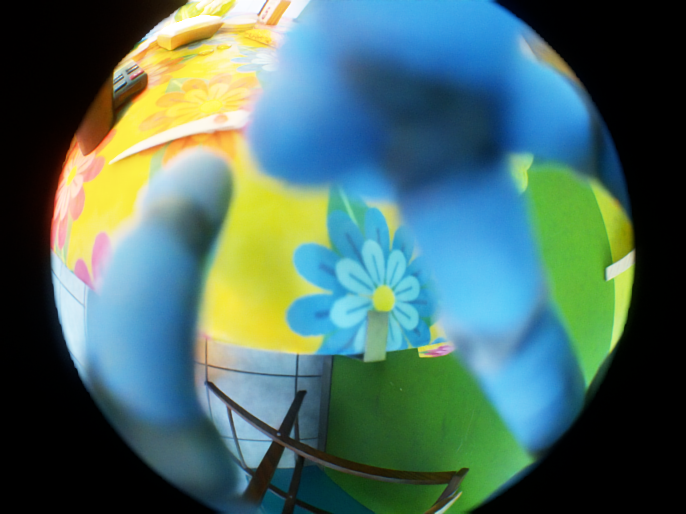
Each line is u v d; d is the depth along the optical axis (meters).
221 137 0.102
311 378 0.778
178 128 0.077
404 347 0.138
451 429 0.261
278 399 0.669
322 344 0.106
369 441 0.438
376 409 0.484
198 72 0.093
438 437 0.274
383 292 0.138
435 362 0.393
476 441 0.187
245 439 0.500
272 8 0.129
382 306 0.135
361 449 0.443
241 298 0.091
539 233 0.245
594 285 0.100
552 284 0.201
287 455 0.552
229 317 0.085
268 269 0.102
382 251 0.147
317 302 0.112
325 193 0.134
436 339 0.158
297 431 0.521
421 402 0.372
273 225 0.110
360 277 0.131
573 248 0.164
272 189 0.114
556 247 0.204
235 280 0.091
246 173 0.107
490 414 0.207
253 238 0.102
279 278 0.104
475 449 0.172
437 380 0.366
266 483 0.128
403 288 0.149
